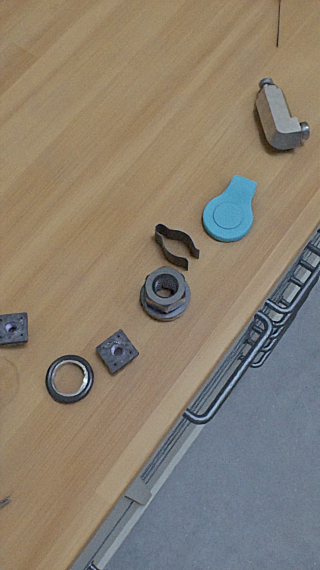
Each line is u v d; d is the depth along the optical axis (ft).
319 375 4.463
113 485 1.415
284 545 4.034
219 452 4.280
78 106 1.841
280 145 1.699
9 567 1.357
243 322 1.558
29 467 1.438
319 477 4.190
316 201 1.683
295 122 1.687
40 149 1.786
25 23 1.978
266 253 1.628
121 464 1.433
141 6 1.987
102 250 1.651
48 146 1.789
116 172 1.745
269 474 4.210
